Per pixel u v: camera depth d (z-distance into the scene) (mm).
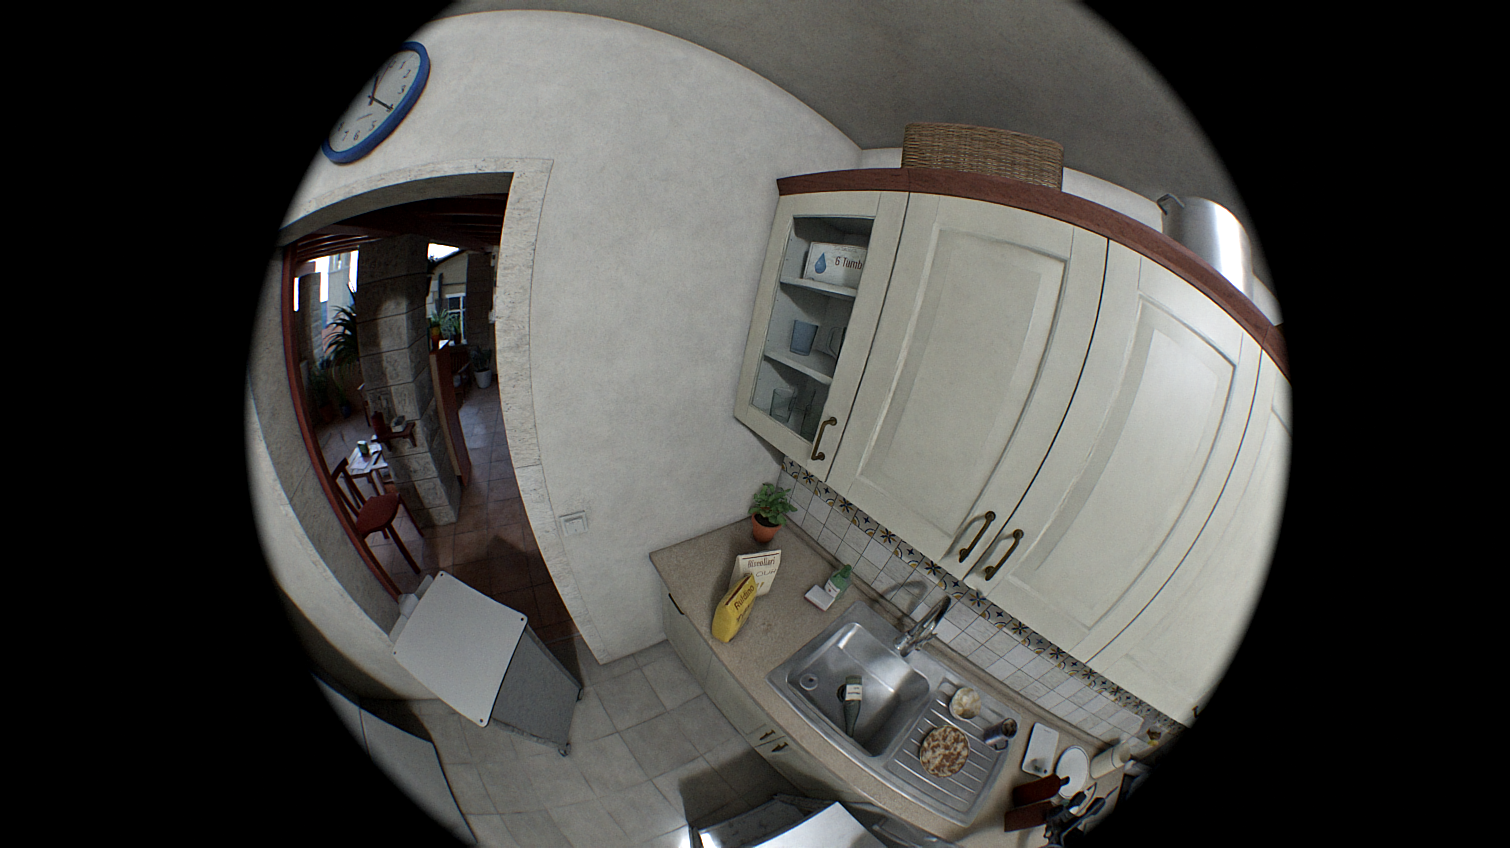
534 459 597
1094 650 216
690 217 602
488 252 2697
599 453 725
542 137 294
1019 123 298
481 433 2466
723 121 499
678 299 691
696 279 696
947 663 721
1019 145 276
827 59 347
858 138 712
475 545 1379
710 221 638
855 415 643
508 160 275
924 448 533
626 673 1122
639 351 686
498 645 474
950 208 406
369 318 577
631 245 551
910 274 500
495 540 1510
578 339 571
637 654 1252
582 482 720
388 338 740
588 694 923
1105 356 258
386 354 760
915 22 150
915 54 245
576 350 579
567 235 449
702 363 826
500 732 461
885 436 599
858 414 637
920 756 398
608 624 1025
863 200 534
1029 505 379
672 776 651
